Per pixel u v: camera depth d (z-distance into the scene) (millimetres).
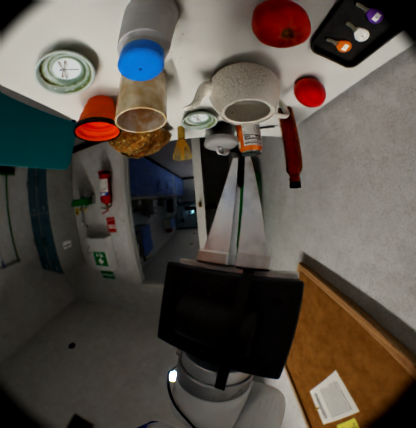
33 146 233
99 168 1560
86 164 1555
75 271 1788
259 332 77
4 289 581
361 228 202
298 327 385
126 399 505
